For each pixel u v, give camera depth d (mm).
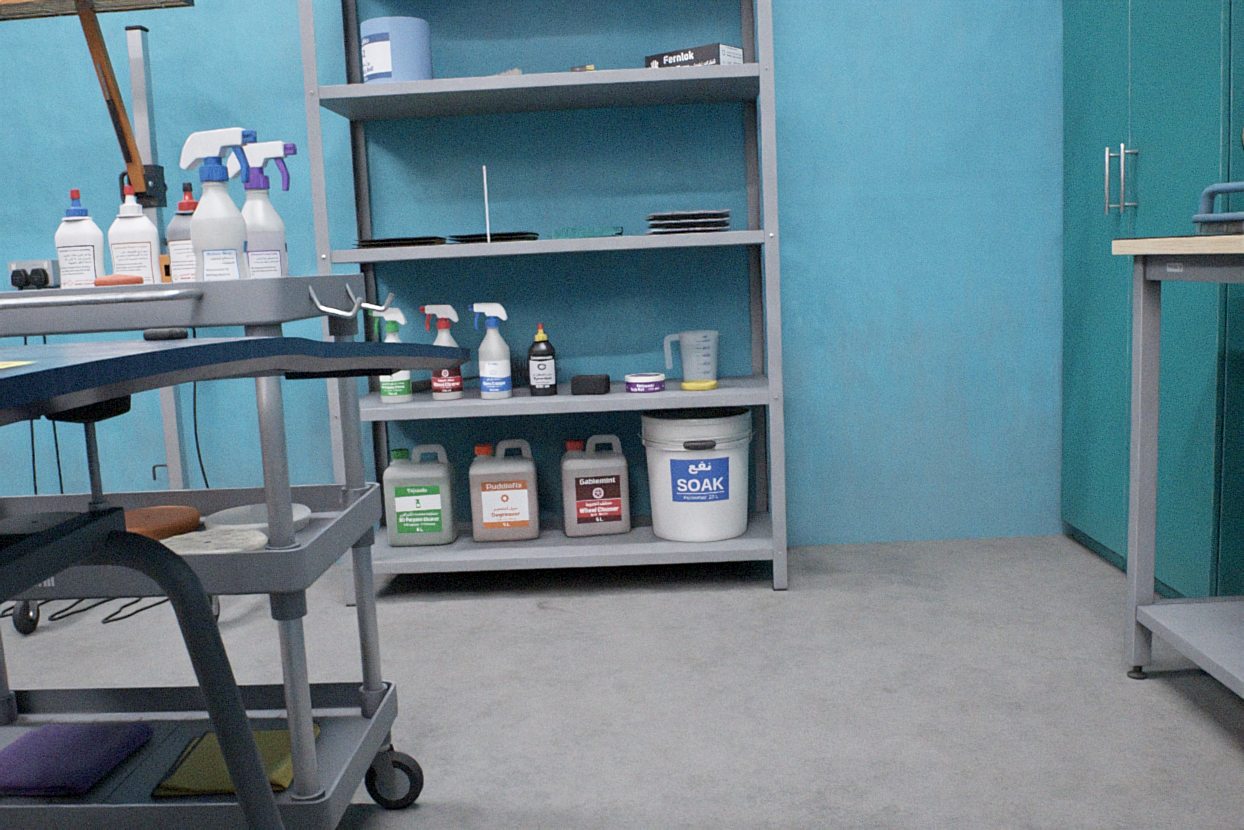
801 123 3195
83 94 3225
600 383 2946
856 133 3195
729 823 1722
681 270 3262
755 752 1969
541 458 3350
